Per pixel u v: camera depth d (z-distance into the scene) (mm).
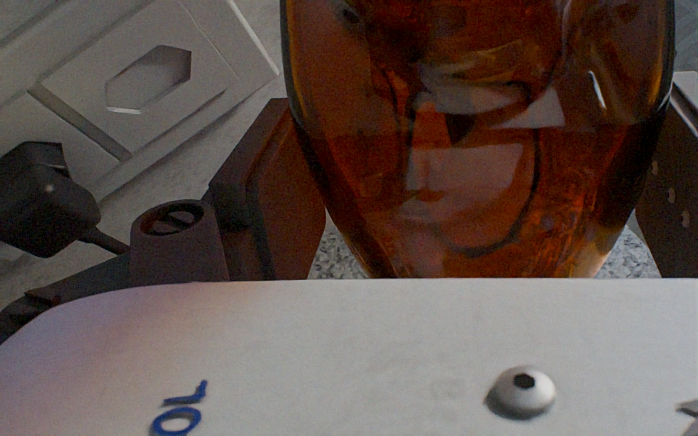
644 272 352
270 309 59
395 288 60
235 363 51
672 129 103
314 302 59
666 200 107
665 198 108
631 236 361
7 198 217
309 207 127
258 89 272
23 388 53
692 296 54
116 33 212
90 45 211
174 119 257
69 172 233
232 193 95
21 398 52
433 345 50
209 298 62
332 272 404
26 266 293
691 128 94
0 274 287
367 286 61
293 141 116
